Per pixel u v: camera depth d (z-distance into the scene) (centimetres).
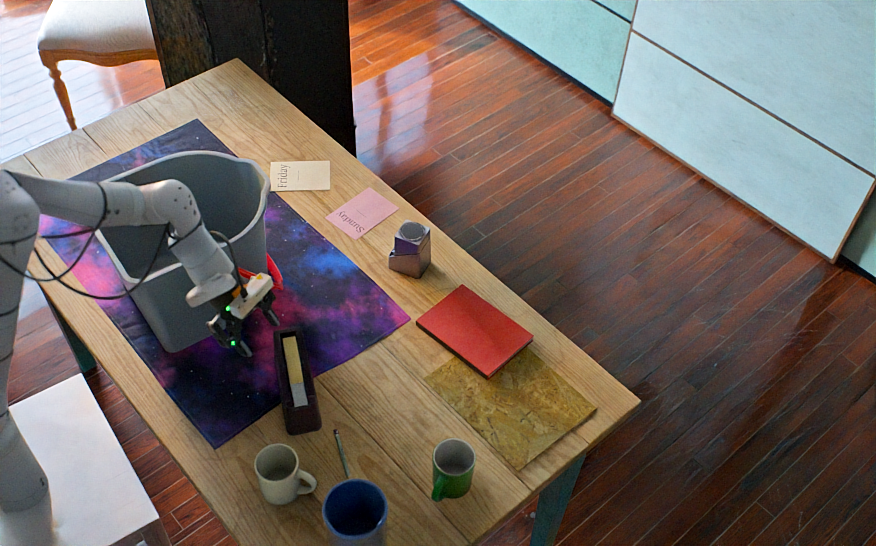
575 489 260.0
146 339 196.8
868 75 272.0
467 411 187.1
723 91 316.2
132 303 202.9
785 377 286.9
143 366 192.4
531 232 323.9
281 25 277.9
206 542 246.8
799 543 251.4
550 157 349.5
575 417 186.9
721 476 263.9
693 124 334.2
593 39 356.2
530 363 195.3
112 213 145.6
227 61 283.4
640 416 276.2
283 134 240.6
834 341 296.6
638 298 305.9
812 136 297.6
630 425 274.1
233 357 194.2
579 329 296.8
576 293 306.5
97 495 176.3
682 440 271.3
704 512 256.5
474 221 326.6
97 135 238.4
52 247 212.9
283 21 277.1
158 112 244.9
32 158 232.1
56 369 281.2
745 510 257.4
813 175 304.8
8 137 348.3
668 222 329.0
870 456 269.6
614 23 343.7
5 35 389.4
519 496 175.6
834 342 296.3
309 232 218.2
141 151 234.7
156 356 194.0
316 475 177.3
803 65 287.2
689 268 315.1
